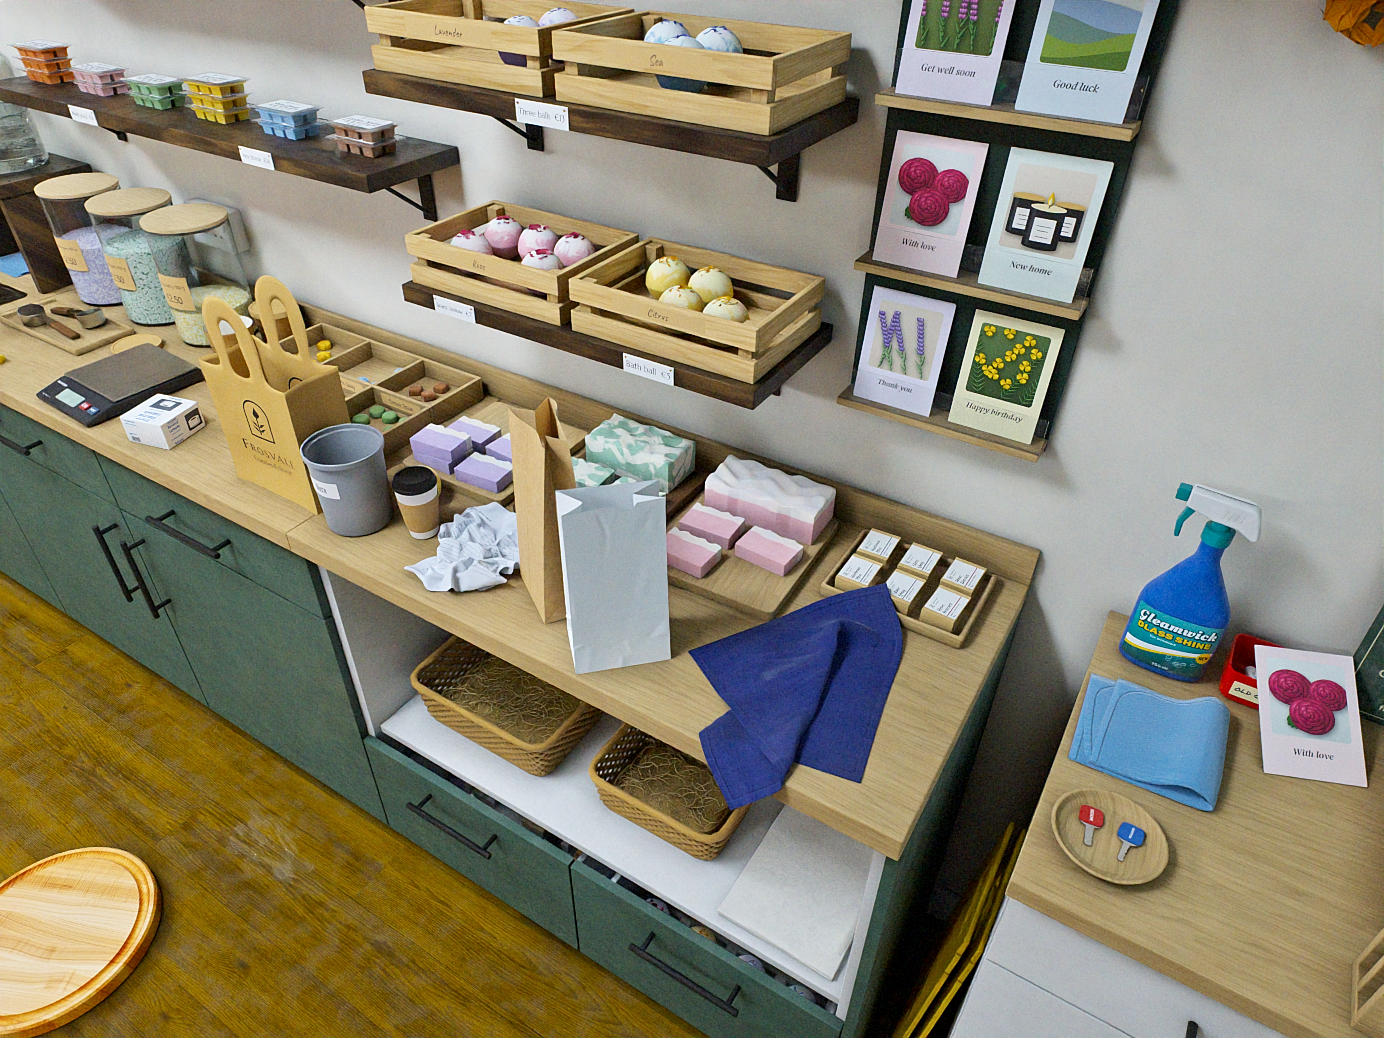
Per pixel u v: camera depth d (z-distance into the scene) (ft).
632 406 5.263
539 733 5.572
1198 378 3.543
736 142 3.221
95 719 7.429
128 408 5.579
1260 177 3.109
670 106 3.341
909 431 4.359
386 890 6.258
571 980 5.781
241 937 5.981
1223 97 3.051
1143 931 3.002
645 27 3.838
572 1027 5.553
